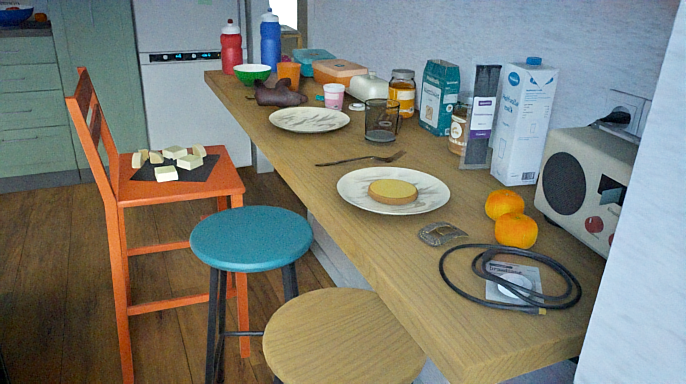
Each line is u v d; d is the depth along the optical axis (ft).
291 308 3.537
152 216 9.159
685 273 1.249
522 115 3.104
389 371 3.037
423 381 5.491
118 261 5.056
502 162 3.304
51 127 9.489
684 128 1.203
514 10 3.551
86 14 9.013
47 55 9.023
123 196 4.933
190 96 10.006
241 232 4.472
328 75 5.421
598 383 1.541
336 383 2.939
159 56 9.523
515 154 3.206
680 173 1.227
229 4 9.634
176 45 9.549
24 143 9.417
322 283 7.481
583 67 3.098
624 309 1.422
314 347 3.208
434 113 4.118
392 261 2.457
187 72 9.811
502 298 2.212
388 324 3.426
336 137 4.051
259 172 11.039
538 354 1.978
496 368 1.907
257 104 4.829
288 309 3.525
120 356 6.042
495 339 1.981
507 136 3.229
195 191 5.081
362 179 3.237
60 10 8.836
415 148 3.878
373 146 3.890
